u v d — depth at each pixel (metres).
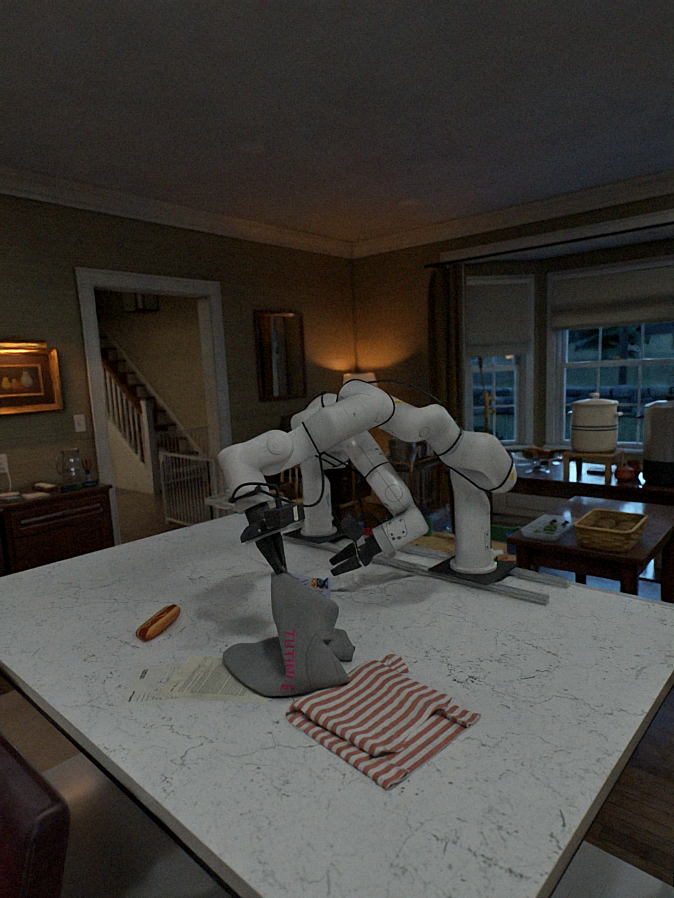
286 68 2.434
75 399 3.879
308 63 2.403
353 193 4.210
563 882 1.414
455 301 5.003
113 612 1.459
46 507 3.364
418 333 5.643
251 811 0.782
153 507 6.577
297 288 5.437
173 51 2.273
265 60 2.365
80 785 1.823
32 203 3.605
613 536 2.088
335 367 5.933
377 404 1.252
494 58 2.439
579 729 0.921
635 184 4.218
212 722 0.982
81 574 1.754
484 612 1.357
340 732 0.911
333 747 0.892
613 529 2.204
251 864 0.699
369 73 2.507
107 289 4.102
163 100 2.668
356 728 0.927
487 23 2.187
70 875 1.501
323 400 1.682
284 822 0.760
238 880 0.689
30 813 0.690
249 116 2.870
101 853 1.563
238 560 1.812
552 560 2.268
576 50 2.414
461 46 2.333
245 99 2.691
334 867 0.690
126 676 1.146
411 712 0.972
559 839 0.716
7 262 3.515
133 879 1.478
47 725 2.522
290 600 1.087
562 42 2.347
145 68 2.389
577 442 3.227
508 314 5.392
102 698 1.073
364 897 0.650
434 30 2.213
